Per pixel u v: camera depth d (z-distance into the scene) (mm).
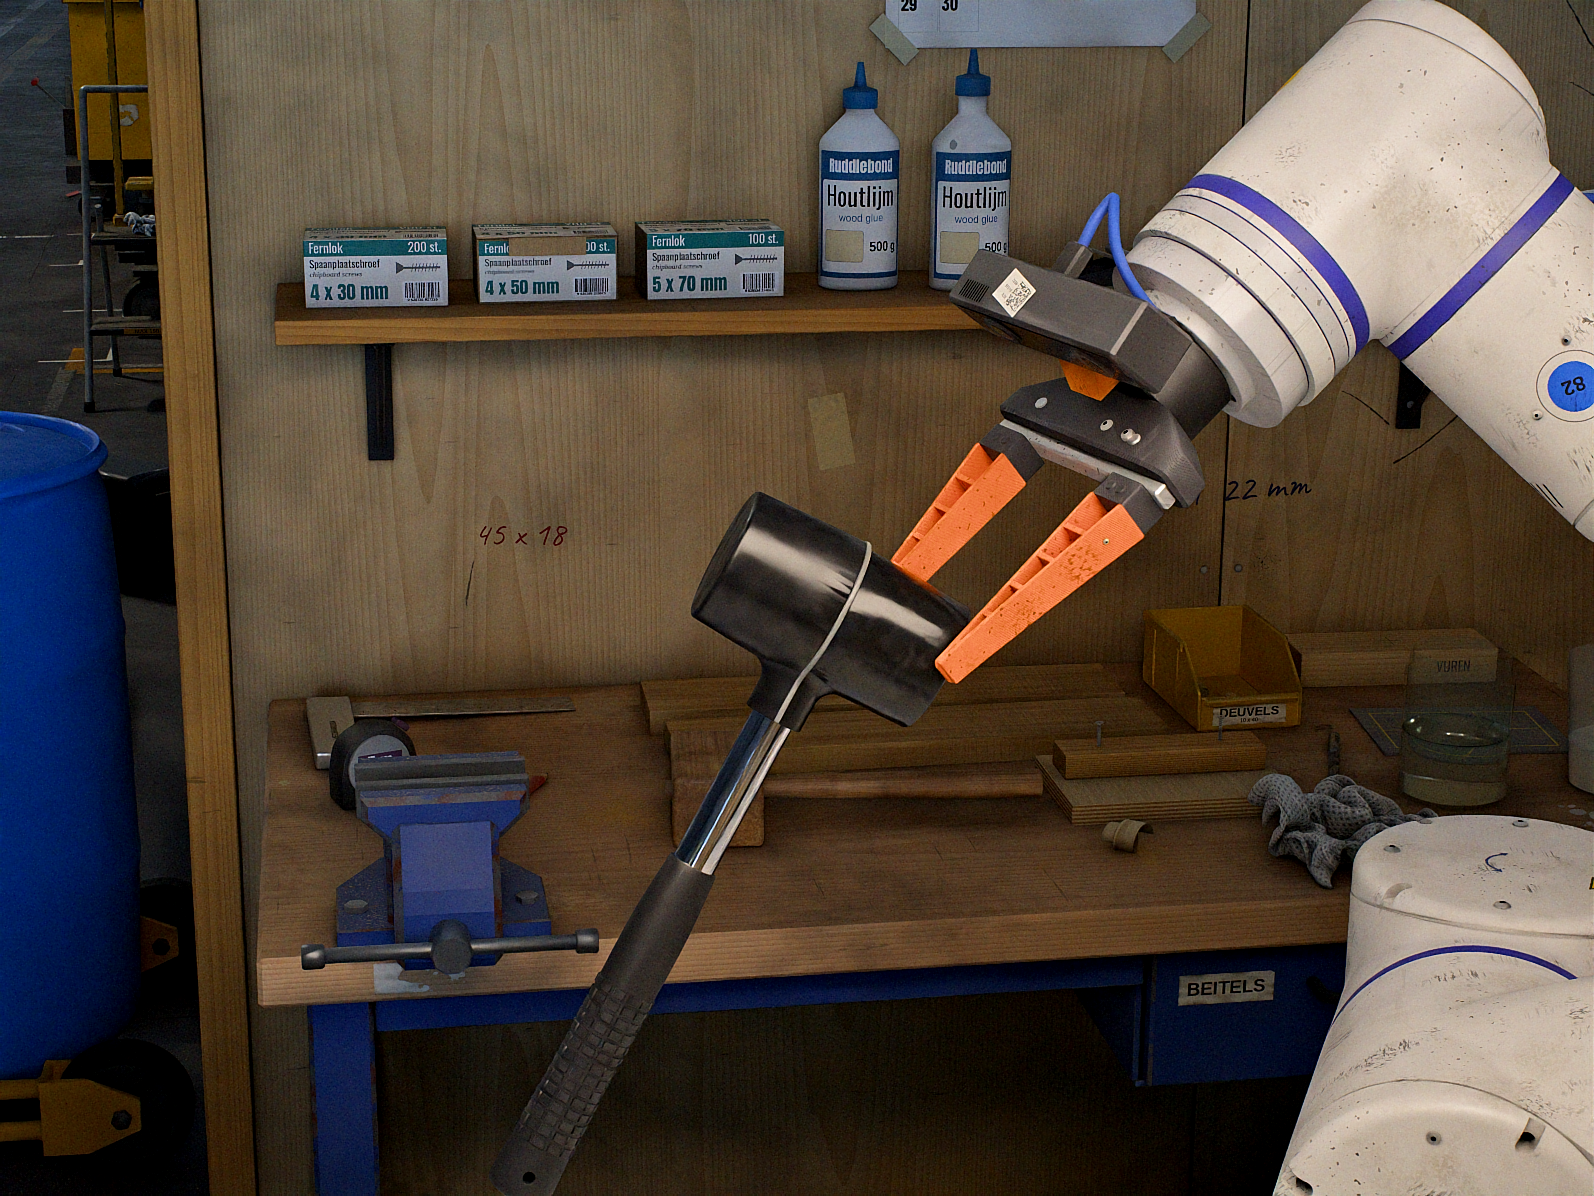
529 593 2717
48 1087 3594
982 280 1156
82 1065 3607
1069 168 2690
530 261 2490
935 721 2562
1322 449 2810
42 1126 3608
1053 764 2467
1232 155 1148
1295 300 1117
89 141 11721
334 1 2537
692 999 2201
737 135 2629
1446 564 2866
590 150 2611
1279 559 2835
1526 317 1125
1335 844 2246
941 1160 2958
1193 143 2703
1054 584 1102
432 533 2685
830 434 2722
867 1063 2913
